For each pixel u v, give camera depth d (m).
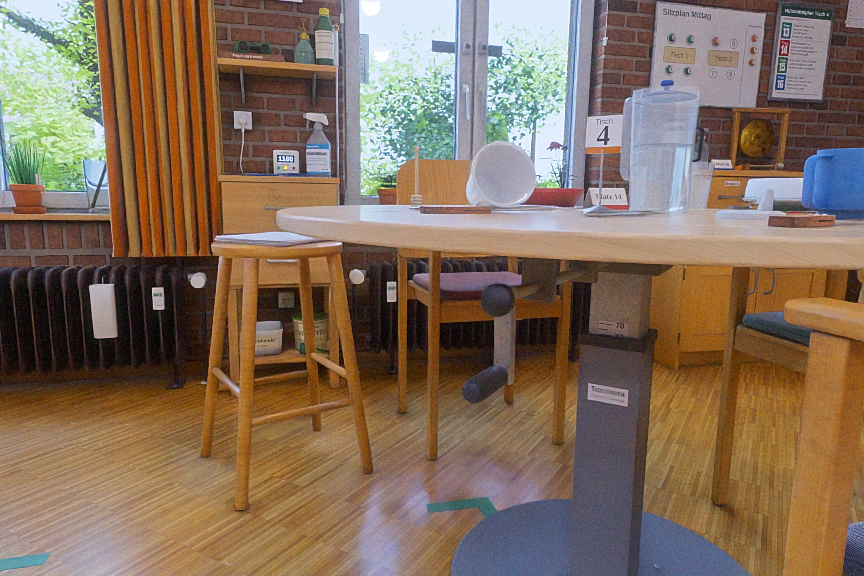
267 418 1.419
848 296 3.261
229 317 2.121
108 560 1.205
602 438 1.060
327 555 1.227
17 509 1.393
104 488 1.491
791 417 2.040
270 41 2.313
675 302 2.548
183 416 1.966
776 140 2.980
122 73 2.032
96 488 1.491
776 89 2.917
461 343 2.455
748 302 2.586
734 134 2.790
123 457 1.663
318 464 1.632
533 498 1.467
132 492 1.473
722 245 0.459
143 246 2.153
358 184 2.575
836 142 3.074
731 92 2.856
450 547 1.260
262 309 2.474
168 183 2.134
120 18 2.019
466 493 1.486
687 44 2.757
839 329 0.403
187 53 2.073
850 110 3.066
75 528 1.317
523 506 1.402
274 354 2.254
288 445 1.752
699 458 1.708
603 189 1.281
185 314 2.315
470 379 0.555
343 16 2.364
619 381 1.030
